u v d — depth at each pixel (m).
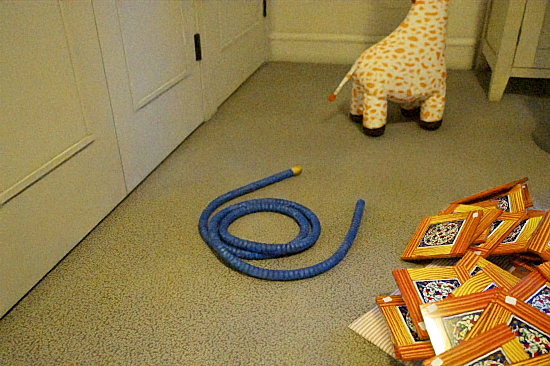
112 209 0.976
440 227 0.832
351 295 0.751
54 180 0.795
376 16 1.866
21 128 0.712
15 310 0.736
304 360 0.641
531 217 0.787
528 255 0.766
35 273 0.773
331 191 1.041
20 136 0.712
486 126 1.348
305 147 1.247
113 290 0.772
